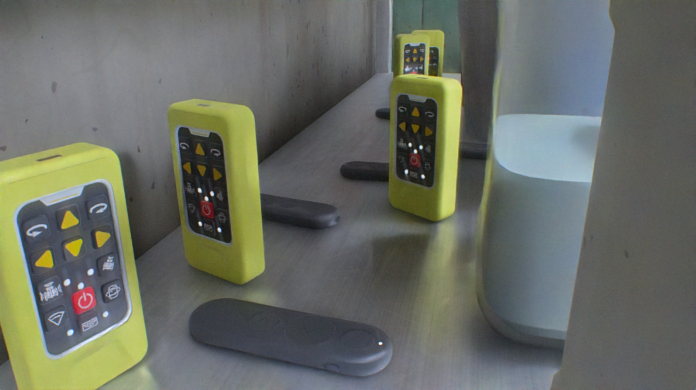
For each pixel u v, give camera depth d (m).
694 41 0.125
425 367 0.318
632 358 0.154
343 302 0.387
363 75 1.445
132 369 0.318
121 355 0.311
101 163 0.275
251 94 0.721
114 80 0.442
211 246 0.412
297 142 0.809
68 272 0.273
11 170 0.242
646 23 0.148
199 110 0.375
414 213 0.537
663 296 0.137
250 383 0.306
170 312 0.376
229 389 0.302
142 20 0.473
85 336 0.289
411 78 0.499
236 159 0.371
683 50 0.131
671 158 0.136
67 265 0.272
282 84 0.836
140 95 0.479
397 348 0.336
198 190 0.404
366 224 0.518
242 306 0.357
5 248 0.243
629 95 0.164
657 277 0.141
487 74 0.759
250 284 0.412
